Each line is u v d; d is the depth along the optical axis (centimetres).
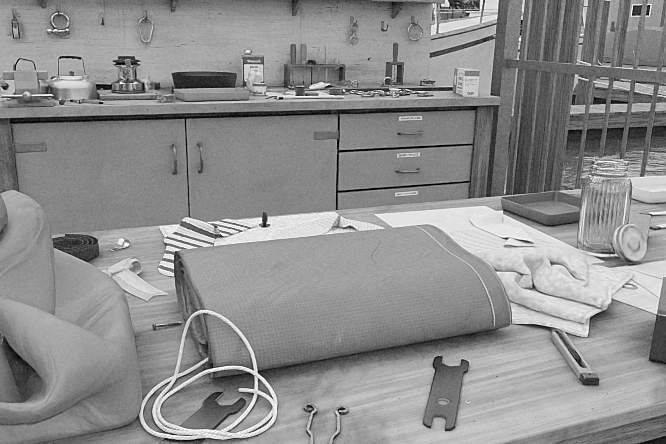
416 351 87.6
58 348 63.7
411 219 148.5
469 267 94.4
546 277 104.3
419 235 104.6
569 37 339.6
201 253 94.1
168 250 122.8
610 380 81.3
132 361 69.2
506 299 91.8
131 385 68.6
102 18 291.6
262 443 67.5
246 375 80.6
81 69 300.0
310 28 334.9
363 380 80.0
